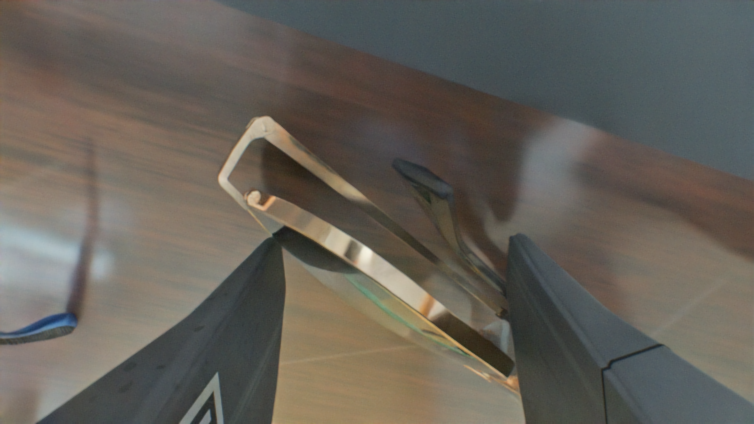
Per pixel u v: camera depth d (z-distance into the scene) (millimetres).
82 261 112
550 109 76
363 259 61
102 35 71
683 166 83
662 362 55
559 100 75
